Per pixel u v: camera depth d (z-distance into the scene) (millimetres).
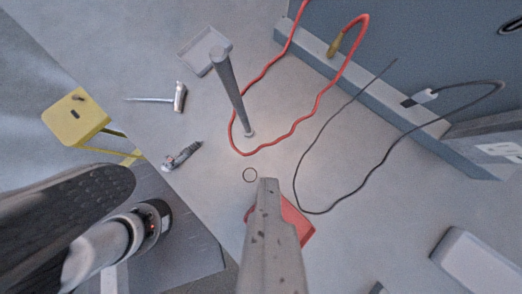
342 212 250
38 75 1437
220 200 263
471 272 225
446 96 221
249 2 353
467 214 242
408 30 196
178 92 289
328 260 237
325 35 275
